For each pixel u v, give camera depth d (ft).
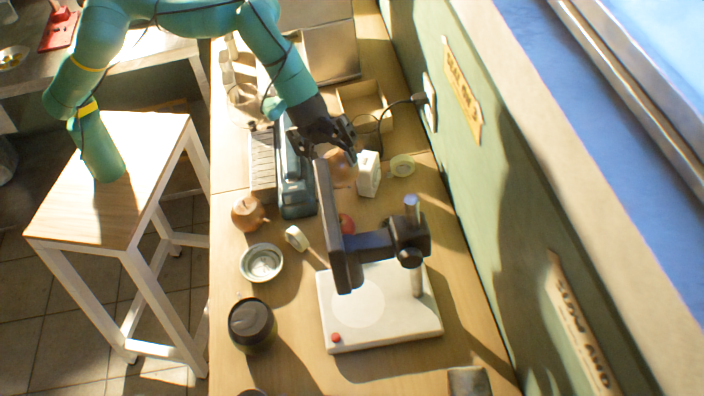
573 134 1.944
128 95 9.041
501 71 2.559
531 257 2.640
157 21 3.636
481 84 2.898
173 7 3.544
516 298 3.020
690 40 1.669
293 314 3.855
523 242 2.715
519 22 2.378
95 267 8.033
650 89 1.846
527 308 2.858
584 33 2.155
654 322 1.650
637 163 1.798
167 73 8.816
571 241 2.135
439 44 3.649
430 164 4.495
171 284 7.584
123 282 7.762
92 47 3.660
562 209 2.160
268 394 3.523
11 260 8.437
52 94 4.603
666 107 1.780
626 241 1.721
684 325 1.499
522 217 2.657
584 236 2.016
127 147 5.751
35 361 7.206
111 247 4.924
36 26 7.102
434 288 3.779
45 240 5.167
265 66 3.513
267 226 4.402
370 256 3.294
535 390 3.000
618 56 1.999
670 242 1.601
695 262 1.548
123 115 6.117
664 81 1.764
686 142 1.728
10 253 8.535
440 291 3.756
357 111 5.052
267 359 3.677
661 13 1.779
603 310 1.973
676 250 1.582
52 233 5.156
